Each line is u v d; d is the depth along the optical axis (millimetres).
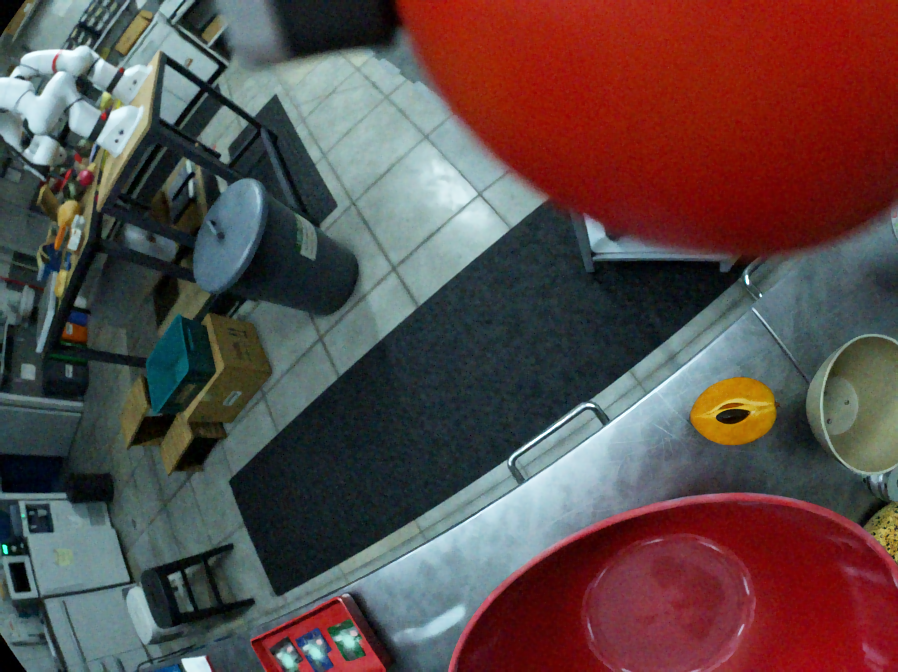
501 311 1279
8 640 867
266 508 1524
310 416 1507
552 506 317
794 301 269
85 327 3053
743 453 267
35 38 1369
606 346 1132
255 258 1062
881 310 233
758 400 249
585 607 281
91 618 1475
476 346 1290
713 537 252
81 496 1980
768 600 217
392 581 357
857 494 218
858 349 209
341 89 1891
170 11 2029
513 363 1231
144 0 1936
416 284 1428
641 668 251
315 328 1584
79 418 2810
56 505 1847
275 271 1154
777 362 268
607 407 1102
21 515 1502
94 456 2534
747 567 236
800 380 258
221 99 1617
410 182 1539
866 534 115
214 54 2559
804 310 265
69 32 1617
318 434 1474
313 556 1386
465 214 1407
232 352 1493
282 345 1648
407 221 1503
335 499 1391
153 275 1423
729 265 962
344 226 1634
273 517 1501
